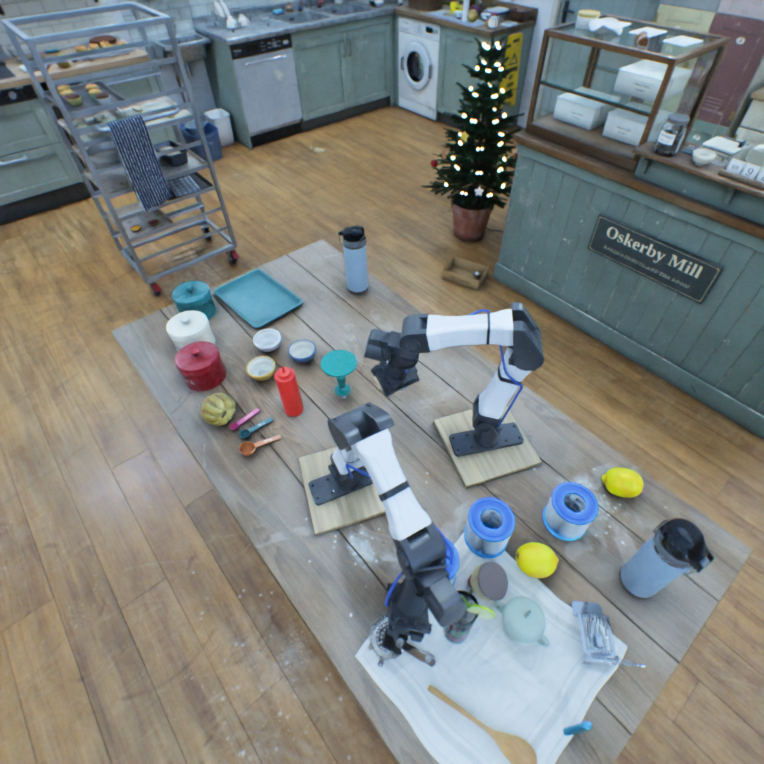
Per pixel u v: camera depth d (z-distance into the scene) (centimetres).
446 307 294.8
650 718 154.0
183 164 279.8
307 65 444.5
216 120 439.6
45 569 187.0
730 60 297.2
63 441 228.1
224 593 180.7
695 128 328.9
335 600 103.8
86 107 231.0
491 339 98.9
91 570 186.7
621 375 255.7
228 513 202.7
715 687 159.7
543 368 259.4
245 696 158.5
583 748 86.4
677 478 213.3
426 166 429.1
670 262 219.4
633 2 365.3
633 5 366.2
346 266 167.9
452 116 289.6
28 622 174.1
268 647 168.3
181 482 212.9
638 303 243.9
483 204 332.9
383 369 115.6
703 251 207.1
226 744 149.9
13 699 158.2
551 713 89.9
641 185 210.5
